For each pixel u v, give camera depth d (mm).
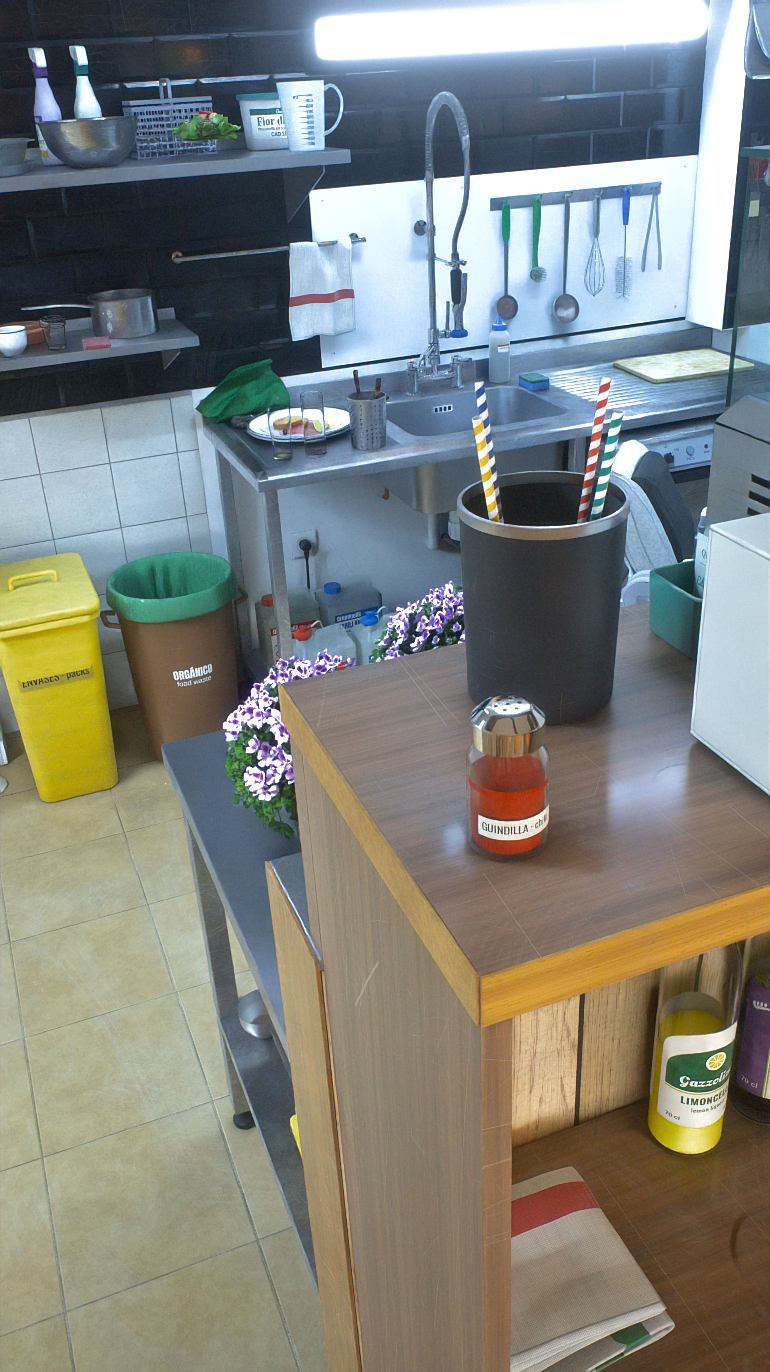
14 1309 1905
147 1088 2308
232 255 3166
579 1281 923
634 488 2572
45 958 2668
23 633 2951
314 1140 1071
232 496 3473
